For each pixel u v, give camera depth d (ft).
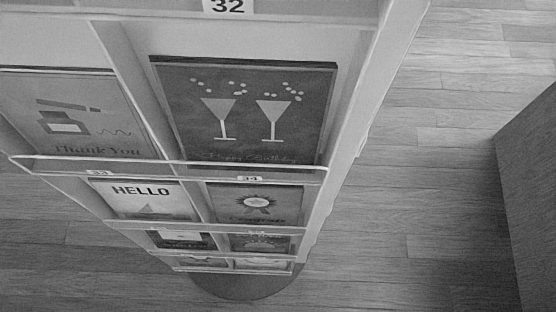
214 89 1.050
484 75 5.846
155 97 1.145
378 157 5.368
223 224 2.047
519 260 4.797
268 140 1.257
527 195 4.699
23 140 1.392
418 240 4.983
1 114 1.276
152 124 1.128
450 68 5.880
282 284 4.731
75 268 4.810
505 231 5.037
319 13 0.697
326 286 4.774
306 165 1.305
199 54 0.972
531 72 5.873
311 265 4.859
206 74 1.000
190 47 0.949
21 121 1.238
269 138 1.246
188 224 2.193
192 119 1.171
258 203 1.927
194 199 1.762
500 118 5.599
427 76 5.826
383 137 5.473
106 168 1.446
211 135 1.243
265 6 0.701
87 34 0.920
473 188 5.231
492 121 5.581
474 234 5.017
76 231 4.968
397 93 5.720
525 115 4.804
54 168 1.444
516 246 4.868
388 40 0.907
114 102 1.137
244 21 0.704
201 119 1.170
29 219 5.017
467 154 5.400
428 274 4.839
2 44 0.963
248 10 0.676
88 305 4.666
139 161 1.303
